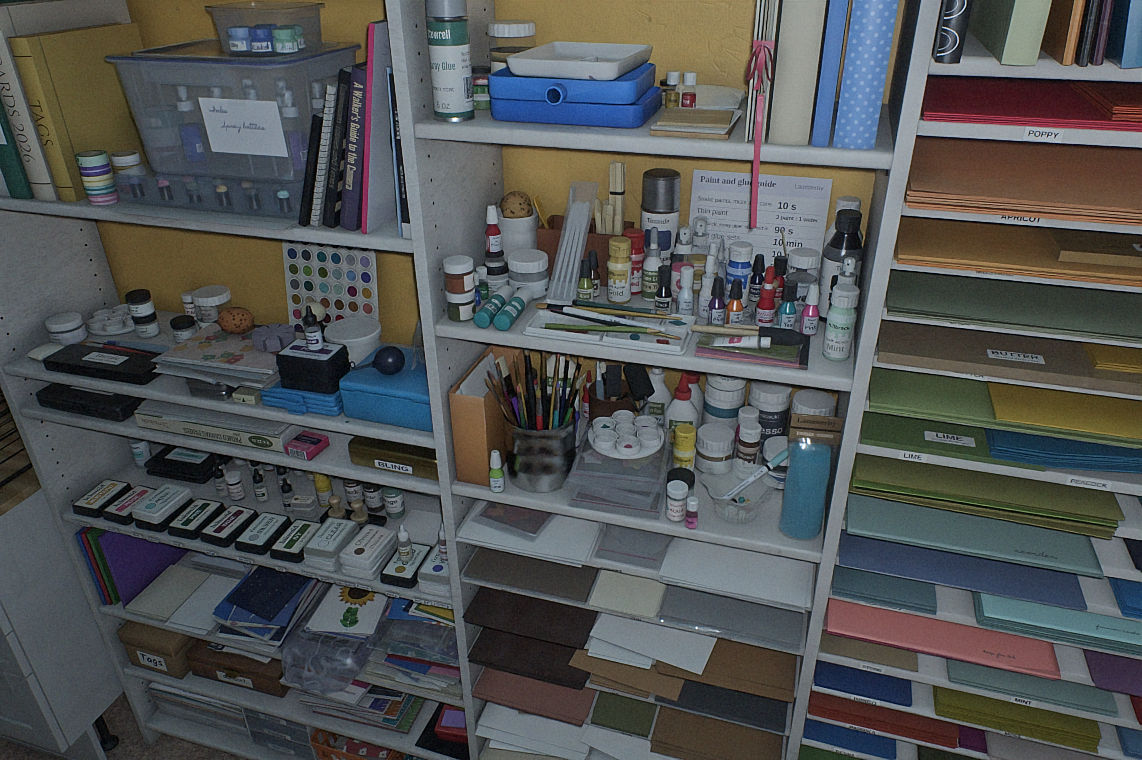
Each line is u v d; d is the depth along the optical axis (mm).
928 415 987
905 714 1267
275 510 1669
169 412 1426
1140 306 935
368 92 1039
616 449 1241
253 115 1136
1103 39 752
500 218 1278
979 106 880
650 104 1024
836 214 1163
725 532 1201
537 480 1274
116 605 1795
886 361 976
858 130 890
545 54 1094
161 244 1629
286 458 1394
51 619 1744
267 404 1362
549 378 1425
